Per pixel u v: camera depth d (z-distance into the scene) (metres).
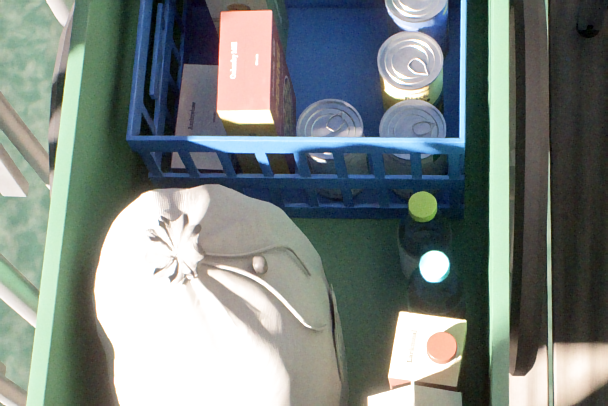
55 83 1.201
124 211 1.077
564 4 1.793
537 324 1.283
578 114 1.739
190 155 1.215
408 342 1.108
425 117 1.278
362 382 1.310
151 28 1.368
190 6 1.427
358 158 1.295
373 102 1.404
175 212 1.038
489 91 1.263
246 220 1.044
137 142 1.183
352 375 1.313
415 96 1.302
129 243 1.029
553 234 1.685
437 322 1.113
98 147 1.174
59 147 1.098
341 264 1.351
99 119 1.176
